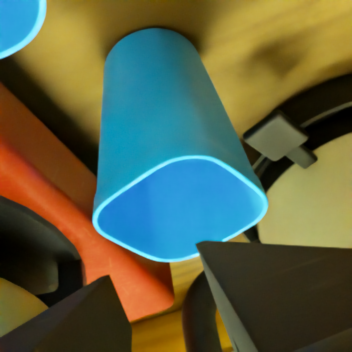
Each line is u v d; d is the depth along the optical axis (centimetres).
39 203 28.1
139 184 27.6
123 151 22.9
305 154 29.2
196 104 22.7
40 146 28.3
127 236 25.3
